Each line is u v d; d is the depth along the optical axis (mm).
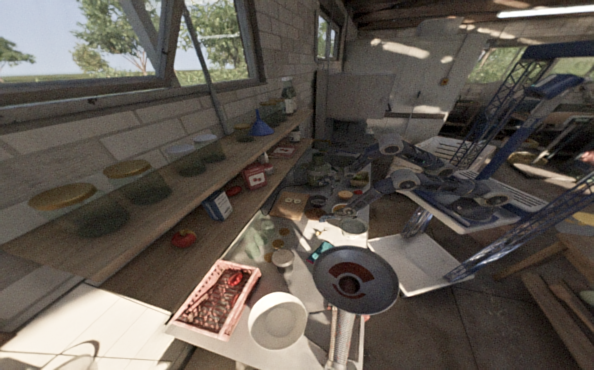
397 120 3959
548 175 2972
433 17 4166
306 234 1159
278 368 649
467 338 1314
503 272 1579
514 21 3912
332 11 2035
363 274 632
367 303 534
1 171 334
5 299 368
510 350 1254
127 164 404
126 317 595
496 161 884
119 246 331
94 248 328
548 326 1360
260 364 659
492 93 4767
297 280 913
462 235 2089
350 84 1871
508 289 1586
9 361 382
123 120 487
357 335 582
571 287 1411
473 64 3056
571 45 699
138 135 527
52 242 342
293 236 1149
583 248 1105
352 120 2840
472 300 1521
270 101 919
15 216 358
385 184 843
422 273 1560
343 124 3175
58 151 393
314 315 663
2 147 331
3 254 355
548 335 1316
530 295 1541
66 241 344
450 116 5263
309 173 1518
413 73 3333
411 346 1284
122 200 448
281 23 1133
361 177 1637
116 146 484
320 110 2129
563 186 2835
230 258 1028
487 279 1663
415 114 3780
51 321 429
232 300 803
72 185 335
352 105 2007
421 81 3386
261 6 922
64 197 304
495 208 831
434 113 3695
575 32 3817
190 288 493
